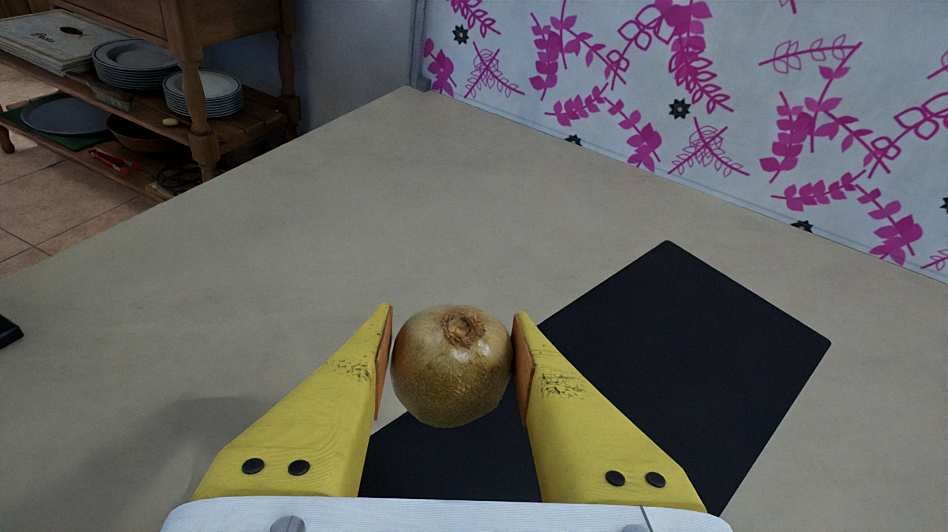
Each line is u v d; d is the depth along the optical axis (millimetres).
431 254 527
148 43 1565
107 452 324
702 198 724
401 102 793
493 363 184
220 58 1675
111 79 1430
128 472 317
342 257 500
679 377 455
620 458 123
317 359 405
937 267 657
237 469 109
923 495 406
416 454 357
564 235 595
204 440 341
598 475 117
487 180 659
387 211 571
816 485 396
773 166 680
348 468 117
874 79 585
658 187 726
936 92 567
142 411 348
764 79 633
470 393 183
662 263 584
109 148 1673
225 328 412
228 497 94
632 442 130
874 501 394
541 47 733
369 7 1357
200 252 472
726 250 631
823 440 431
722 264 606
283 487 105
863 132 616
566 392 150
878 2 549
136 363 375
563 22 702
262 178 577
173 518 92
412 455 356
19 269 1425
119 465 319
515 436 382
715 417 428
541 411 150
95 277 429
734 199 725
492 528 93
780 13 591
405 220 564
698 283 566
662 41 660
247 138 1452
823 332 541
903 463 427
